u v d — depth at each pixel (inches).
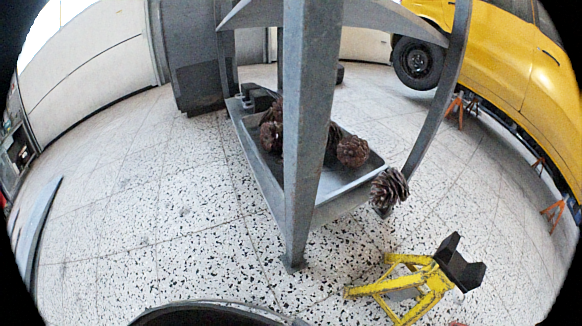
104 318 5.60
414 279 7.72
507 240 12.38
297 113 4.68
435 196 21.32
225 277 13.66
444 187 22.67
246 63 89.23
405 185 12.72
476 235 15.10
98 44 34.30
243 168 25.06
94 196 17.64
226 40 30.49
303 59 3.64
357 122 37.29
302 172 6.23
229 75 36.09
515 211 15.98
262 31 80.50
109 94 54.03
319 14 3.01
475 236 15.03
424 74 46.21
